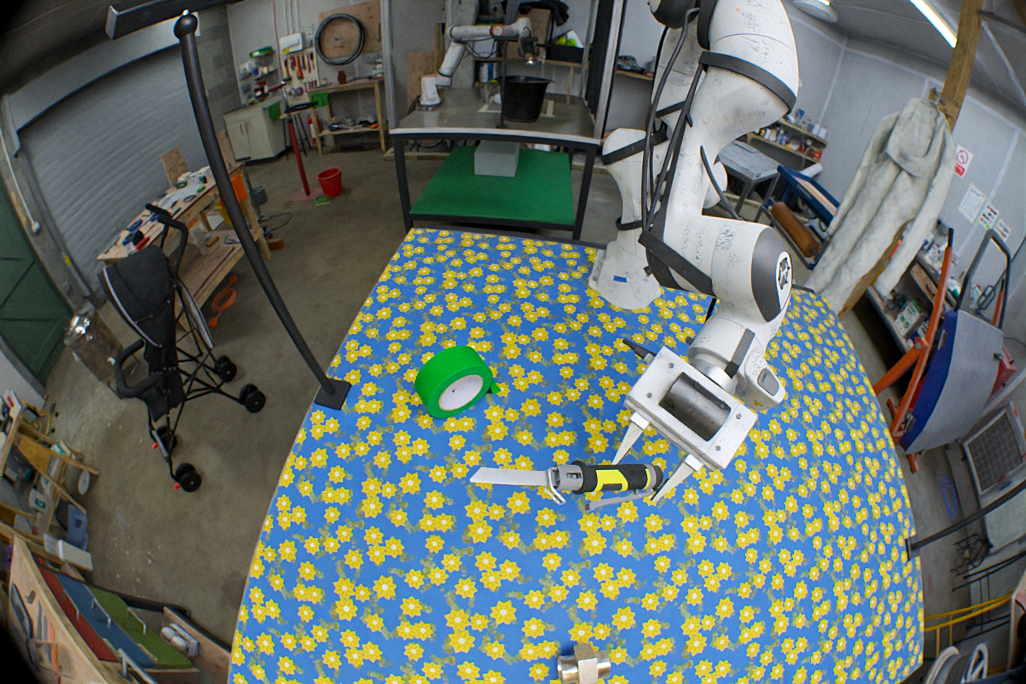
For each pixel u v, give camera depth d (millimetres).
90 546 531
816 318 857
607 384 661
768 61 230
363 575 392
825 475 521
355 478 495
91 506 684
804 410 632
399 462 525
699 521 481
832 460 543
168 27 1269
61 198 919
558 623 374
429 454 541
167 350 859
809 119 2898
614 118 3571
